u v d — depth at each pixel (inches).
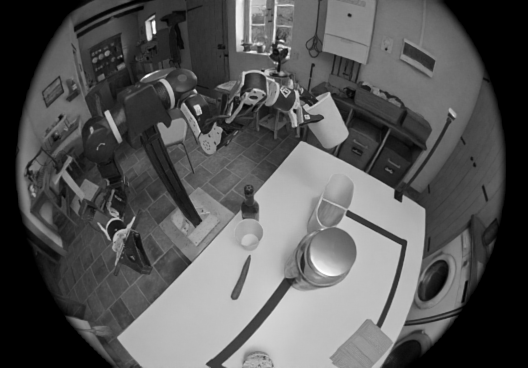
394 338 8.88
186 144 81.92
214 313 15.27
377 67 45.46
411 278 15.68
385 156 52.45
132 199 58.07
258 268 20.00
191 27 82.31
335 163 33.43
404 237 21.29
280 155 77.69
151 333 10.94
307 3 43.69
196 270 19.15
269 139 85.32
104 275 33.29
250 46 77.29
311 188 29.10
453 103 27.78
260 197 27.72
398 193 27.45
